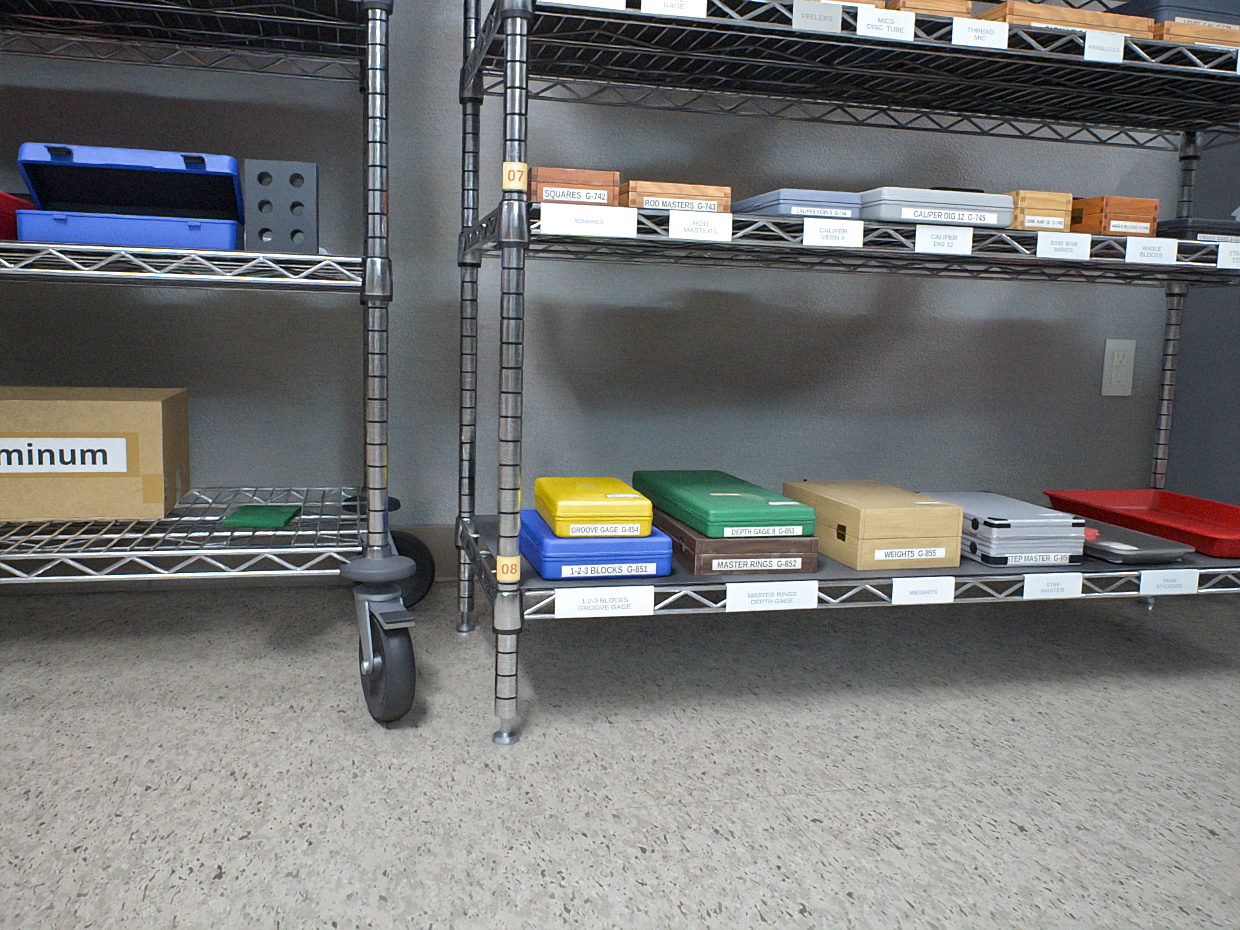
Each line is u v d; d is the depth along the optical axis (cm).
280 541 178.3
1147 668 148.4
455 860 89.9
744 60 126.3
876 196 117.4
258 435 175.5
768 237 138.0
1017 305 205.9
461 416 152.2
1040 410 210.3
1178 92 141.1
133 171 120.3
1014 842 96.1
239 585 177.1
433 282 178.9
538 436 186.8
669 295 189.0
